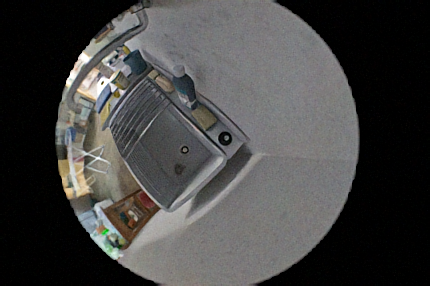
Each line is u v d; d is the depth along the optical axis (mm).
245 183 264
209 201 343
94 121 1201
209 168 402
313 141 78
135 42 195
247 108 190
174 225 316
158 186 400
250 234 90
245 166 361
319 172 62
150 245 188
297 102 74
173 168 587
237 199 225
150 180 383
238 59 98
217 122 354
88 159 1043
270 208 112
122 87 319
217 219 200
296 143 121
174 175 581
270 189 154
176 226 295
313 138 76
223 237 121
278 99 102
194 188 325
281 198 108
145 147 589
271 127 166
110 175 1075
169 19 58
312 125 68
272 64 66
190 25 68
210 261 64
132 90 368
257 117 184
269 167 219
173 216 448
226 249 83
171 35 106
